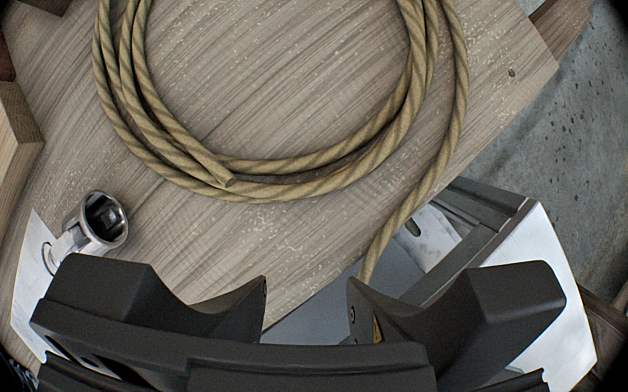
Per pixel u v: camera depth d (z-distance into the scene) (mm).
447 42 205
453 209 327
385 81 210
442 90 210
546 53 202
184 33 206
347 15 204
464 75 199
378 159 198
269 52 209
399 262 572
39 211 228
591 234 820
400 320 73
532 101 764
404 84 201
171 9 203
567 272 210
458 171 218
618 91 739
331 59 209
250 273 231
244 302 104
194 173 204
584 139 773
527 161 789
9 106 183
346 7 203
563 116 766
